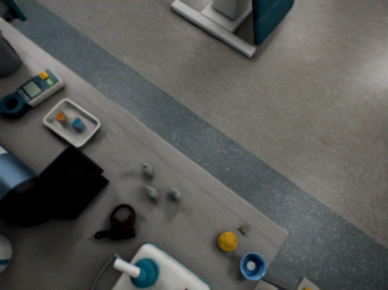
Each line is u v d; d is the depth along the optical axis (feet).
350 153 5.809
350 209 5.384
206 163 5.612
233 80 6.353
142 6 7.050
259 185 5.489
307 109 6.151
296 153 5.764
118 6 7.019
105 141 2.576
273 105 6.156
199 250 2.265
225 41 6.643
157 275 1.860
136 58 6.470
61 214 1.953
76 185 2.028
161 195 2.415
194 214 2.368
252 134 5.882
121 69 6.346
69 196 1.952
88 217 2.326
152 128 5.846
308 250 5.083
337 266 5.003
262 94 6.247
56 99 2.714
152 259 1.901
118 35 6.691
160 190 2.431
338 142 5.890
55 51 6.455
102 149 2.547
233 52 6.638
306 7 7.250
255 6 5.365
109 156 2.525
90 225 2.304
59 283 2.142
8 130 2.579
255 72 6.455
